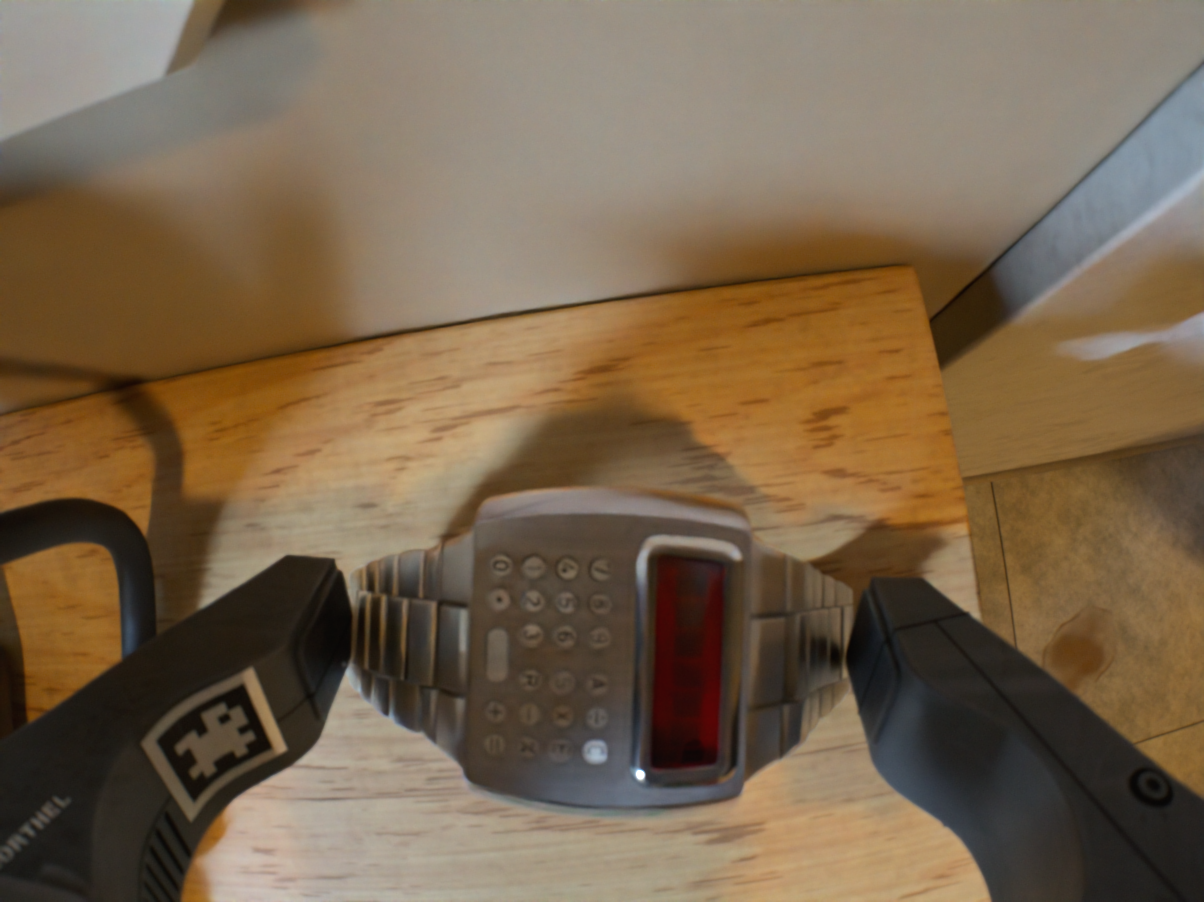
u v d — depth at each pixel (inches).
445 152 3.63
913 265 6.06
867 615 4.17
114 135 2.88
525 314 5.98
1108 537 38.75
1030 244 5.39
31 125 2.01
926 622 3.85
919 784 3.64
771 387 5.73
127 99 2.68
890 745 3.77
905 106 3.62
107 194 3.32
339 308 5.43
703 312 5.86
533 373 5.87
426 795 5.36
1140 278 5.03
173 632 3.66
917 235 5.41
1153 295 5.53
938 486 5.51
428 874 5.25
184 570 5.79
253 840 5.37
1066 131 3.90
